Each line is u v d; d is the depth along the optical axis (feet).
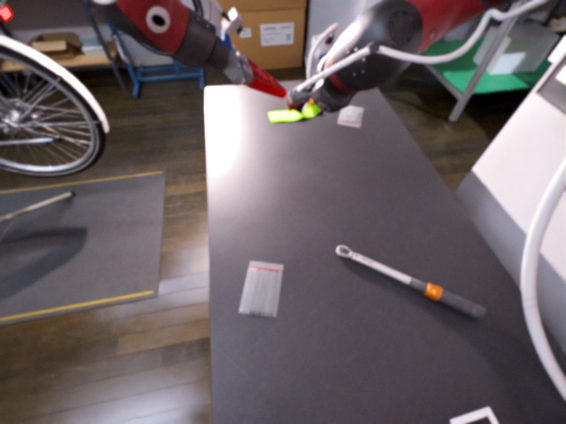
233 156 2.666
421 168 2.606
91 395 3.662
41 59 3.250
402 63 1.180
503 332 1.740
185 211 5.485
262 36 8.128
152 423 3.497
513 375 1.600
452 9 1.199
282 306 1.817
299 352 1.655
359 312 1.801
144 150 6.532
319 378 1.576
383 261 2.022
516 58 7.113
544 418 1.482
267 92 1.999
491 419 1.475
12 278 4.594
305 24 8.532
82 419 3.510
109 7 1.348
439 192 2.430
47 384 3.728
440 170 6.278
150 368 3.858
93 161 4.448
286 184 2.460
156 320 4.241
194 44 1.583
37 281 4.569
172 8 1.445
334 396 1.526
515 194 2.728
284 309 1.805
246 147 2.747
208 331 4.158
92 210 5.450
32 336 4.081
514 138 2.651
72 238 5.065
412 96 8.093
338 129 2.940
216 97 3.268
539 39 6.802
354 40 1.189
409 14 1.108
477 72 6.330
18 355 3.930
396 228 2.197
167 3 1.376
